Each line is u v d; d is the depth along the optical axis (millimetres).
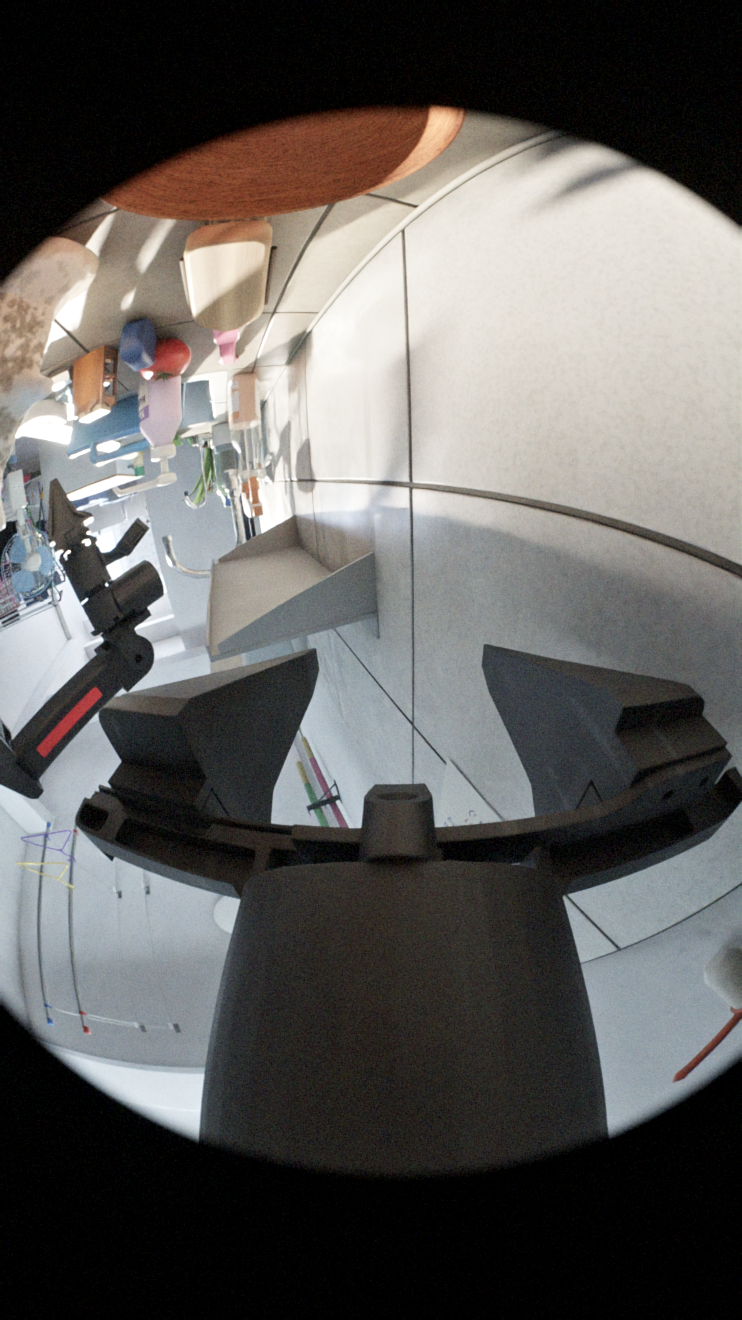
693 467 59
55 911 836
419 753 299
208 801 59
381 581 272
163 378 209
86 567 268
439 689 232
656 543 79
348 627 392
